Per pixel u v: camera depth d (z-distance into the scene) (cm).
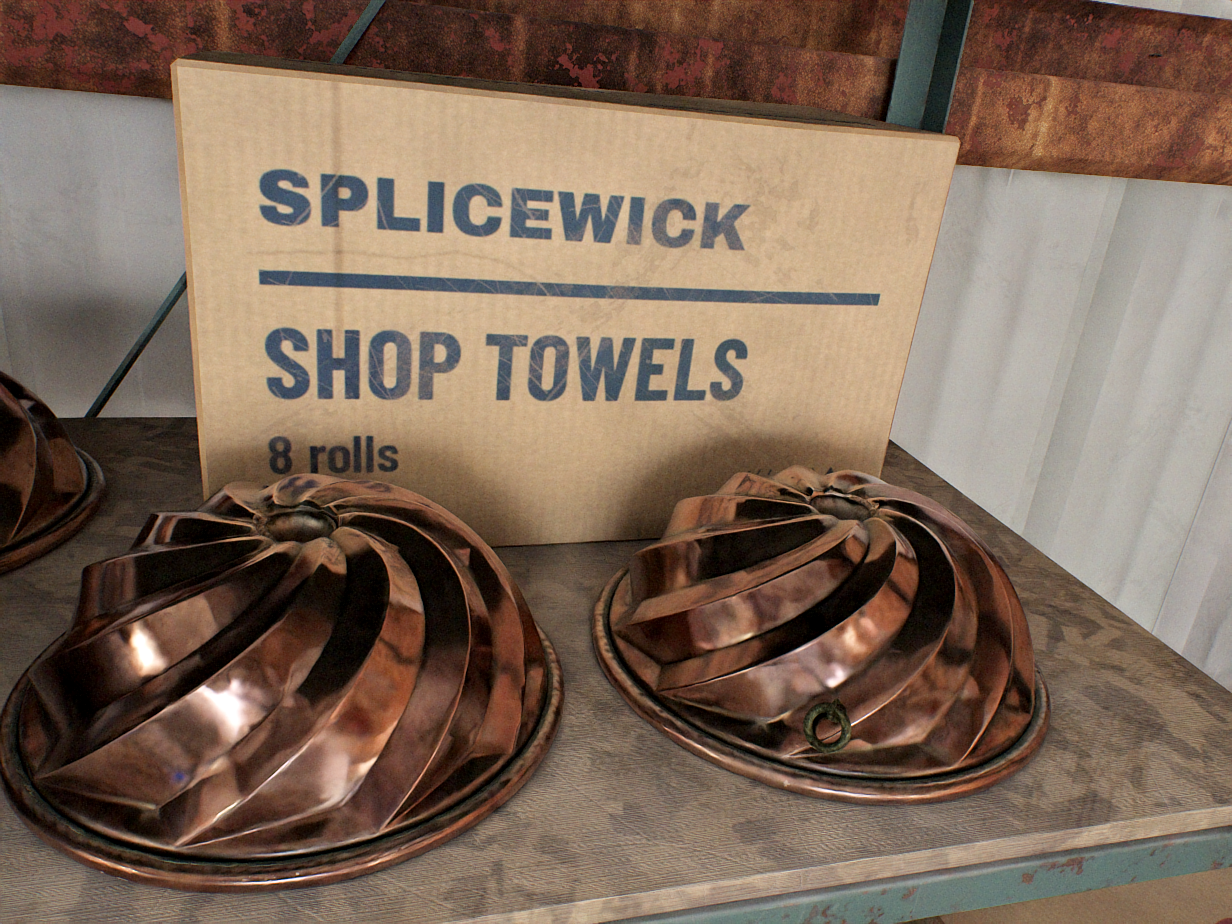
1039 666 52.6
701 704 43.8
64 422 69.5
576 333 53.6
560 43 71.4
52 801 35.6
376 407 52.4
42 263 86.4
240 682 34.6
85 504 56.7
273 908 33.5
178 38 64.9
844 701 41.5
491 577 43.2
